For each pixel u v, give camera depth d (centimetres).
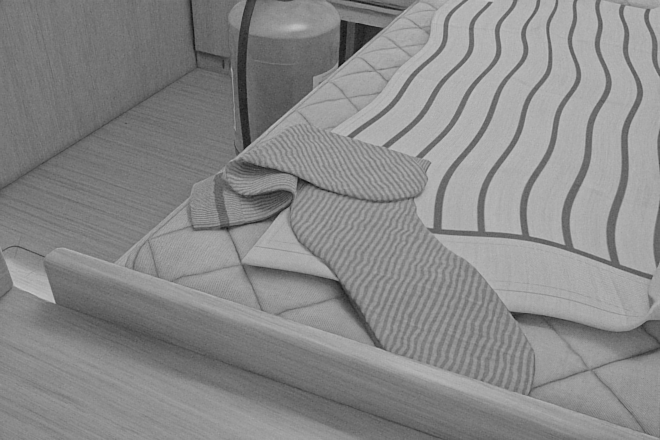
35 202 163.7
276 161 45.6
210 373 34.1
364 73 63.4
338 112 56.2
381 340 35.2
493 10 78.0
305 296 37.9
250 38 106.2
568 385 33.5
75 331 36.0
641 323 34.8
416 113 55.5
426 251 39.8
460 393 29.7
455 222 43.1
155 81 213.6
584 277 39.2
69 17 171.9
